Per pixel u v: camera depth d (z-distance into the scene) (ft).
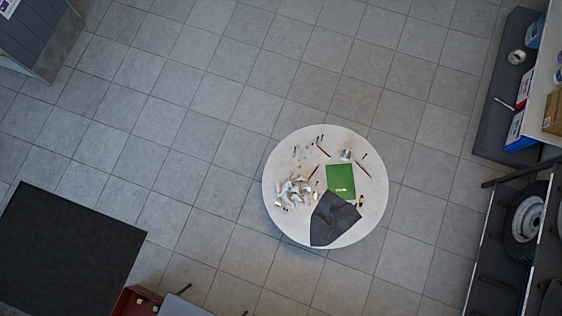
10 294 8.121
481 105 8.823
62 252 8.306
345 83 9.085
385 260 8.037
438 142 8.639
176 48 9.487
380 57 9.223
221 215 8.401
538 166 6.437
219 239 8.271
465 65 9.091
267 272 8.062
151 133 8.944
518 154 8.038
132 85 9.275
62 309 8.006
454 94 8.915
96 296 8.048
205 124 8.951
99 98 9.220
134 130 8.978
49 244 8.360
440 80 9.017
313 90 9.069
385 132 8.743
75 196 8.628
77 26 9.512
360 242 8.148
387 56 9.223
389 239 8.142
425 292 7.849
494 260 7.335
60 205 8.572
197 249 8.235
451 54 9.176
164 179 8.653
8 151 8.961
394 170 8.514
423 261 8.003
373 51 9.270
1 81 9.435
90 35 9.672
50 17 8.613
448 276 7.910
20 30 7.978
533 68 8.032
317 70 9.196
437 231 8.147
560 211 5.761
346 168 6.787
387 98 8.950
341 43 9.356
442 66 9.105
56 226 8.455
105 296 8.042
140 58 9.453
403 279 7.928
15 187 8.733
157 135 8.926
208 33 9.561
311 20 9.548
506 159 8.143
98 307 7.991
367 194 6.696
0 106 9.264
